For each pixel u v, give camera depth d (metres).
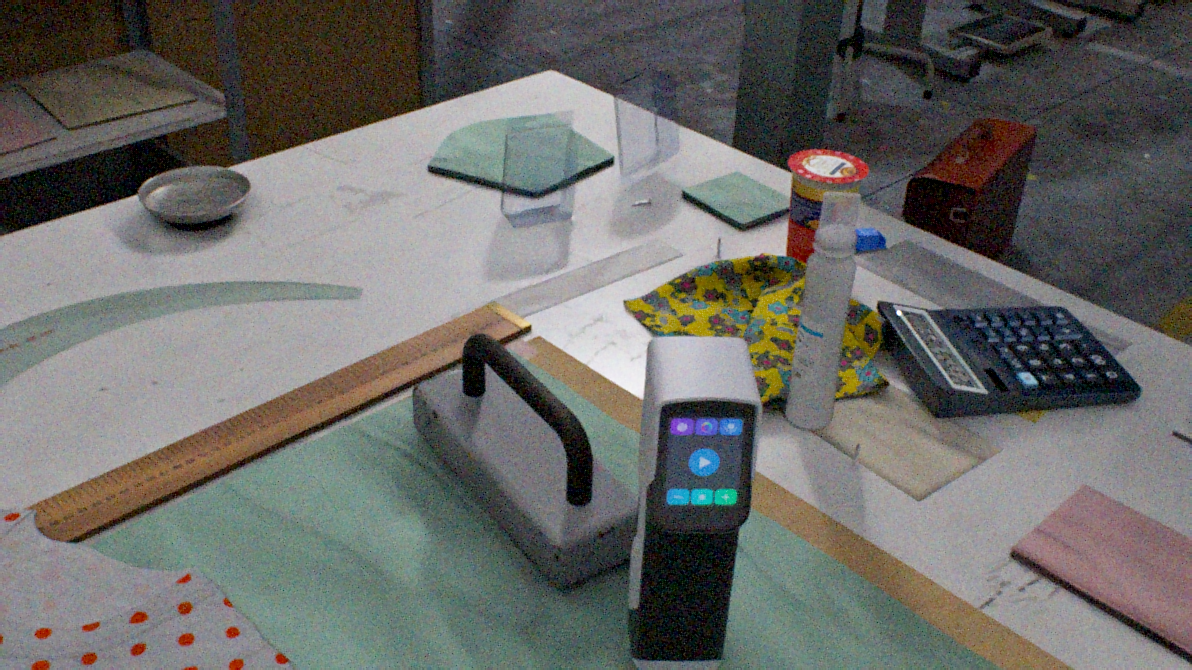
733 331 1.085
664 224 1.259
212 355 1.038
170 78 2.473
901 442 0.970
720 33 4.290
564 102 1.512
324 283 1.140
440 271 1.165
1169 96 3.951
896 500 0.914
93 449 0.930
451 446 0.869
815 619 0.784
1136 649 0.799
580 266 1.182
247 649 0.744
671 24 4.348
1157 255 3.069
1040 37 4.206
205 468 0.906
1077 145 3.607
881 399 1.017
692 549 0.647
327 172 1.330
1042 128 3.701
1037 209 3.255
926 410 1.007
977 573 0.853
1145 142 3.642
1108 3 4.562
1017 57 4.197
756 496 0.911
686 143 1.425
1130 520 0.890
